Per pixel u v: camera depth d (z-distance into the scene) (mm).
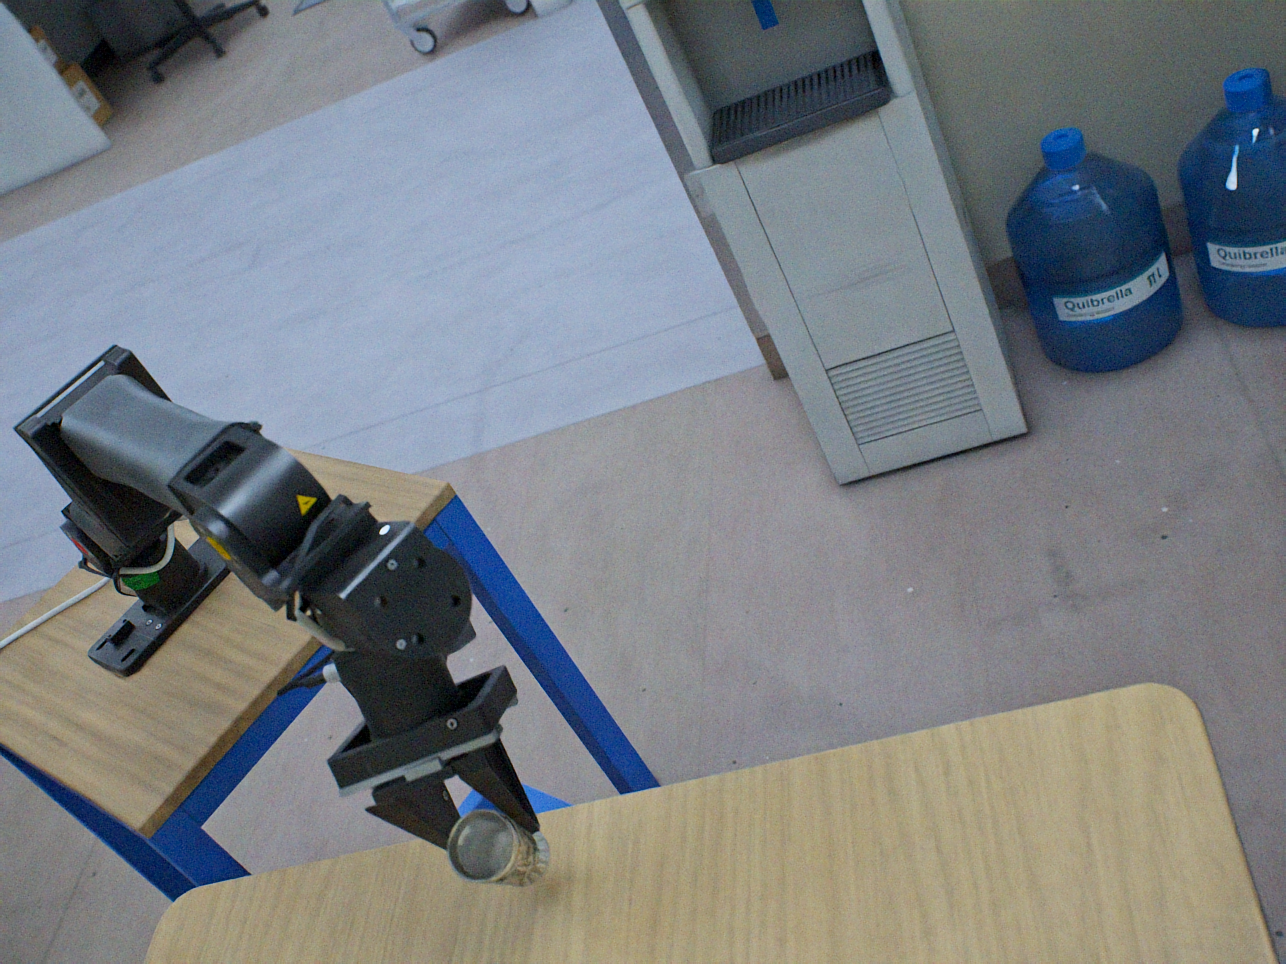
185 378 3654
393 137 4383
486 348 3069
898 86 1751
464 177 3878
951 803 808
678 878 850
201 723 1112
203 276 4172
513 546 2470
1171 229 2255
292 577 717
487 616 2351
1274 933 1412
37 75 5594
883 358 2032
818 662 1954
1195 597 1764
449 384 3018
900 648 1909
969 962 730
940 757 835
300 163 4582
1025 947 724
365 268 3693
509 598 1300
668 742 1961
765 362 2566
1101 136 2158
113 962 2106
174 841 1071
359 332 3410
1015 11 2034
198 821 1086
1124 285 2035
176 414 823
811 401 2092
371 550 710
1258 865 1472
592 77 4036
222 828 2232
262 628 1177
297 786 2231
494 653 2270
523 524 2508
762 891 818
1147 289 2054
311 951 933
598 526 2408
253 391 3415
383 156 4290
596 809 920
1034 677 1777
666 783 1906
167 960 985
